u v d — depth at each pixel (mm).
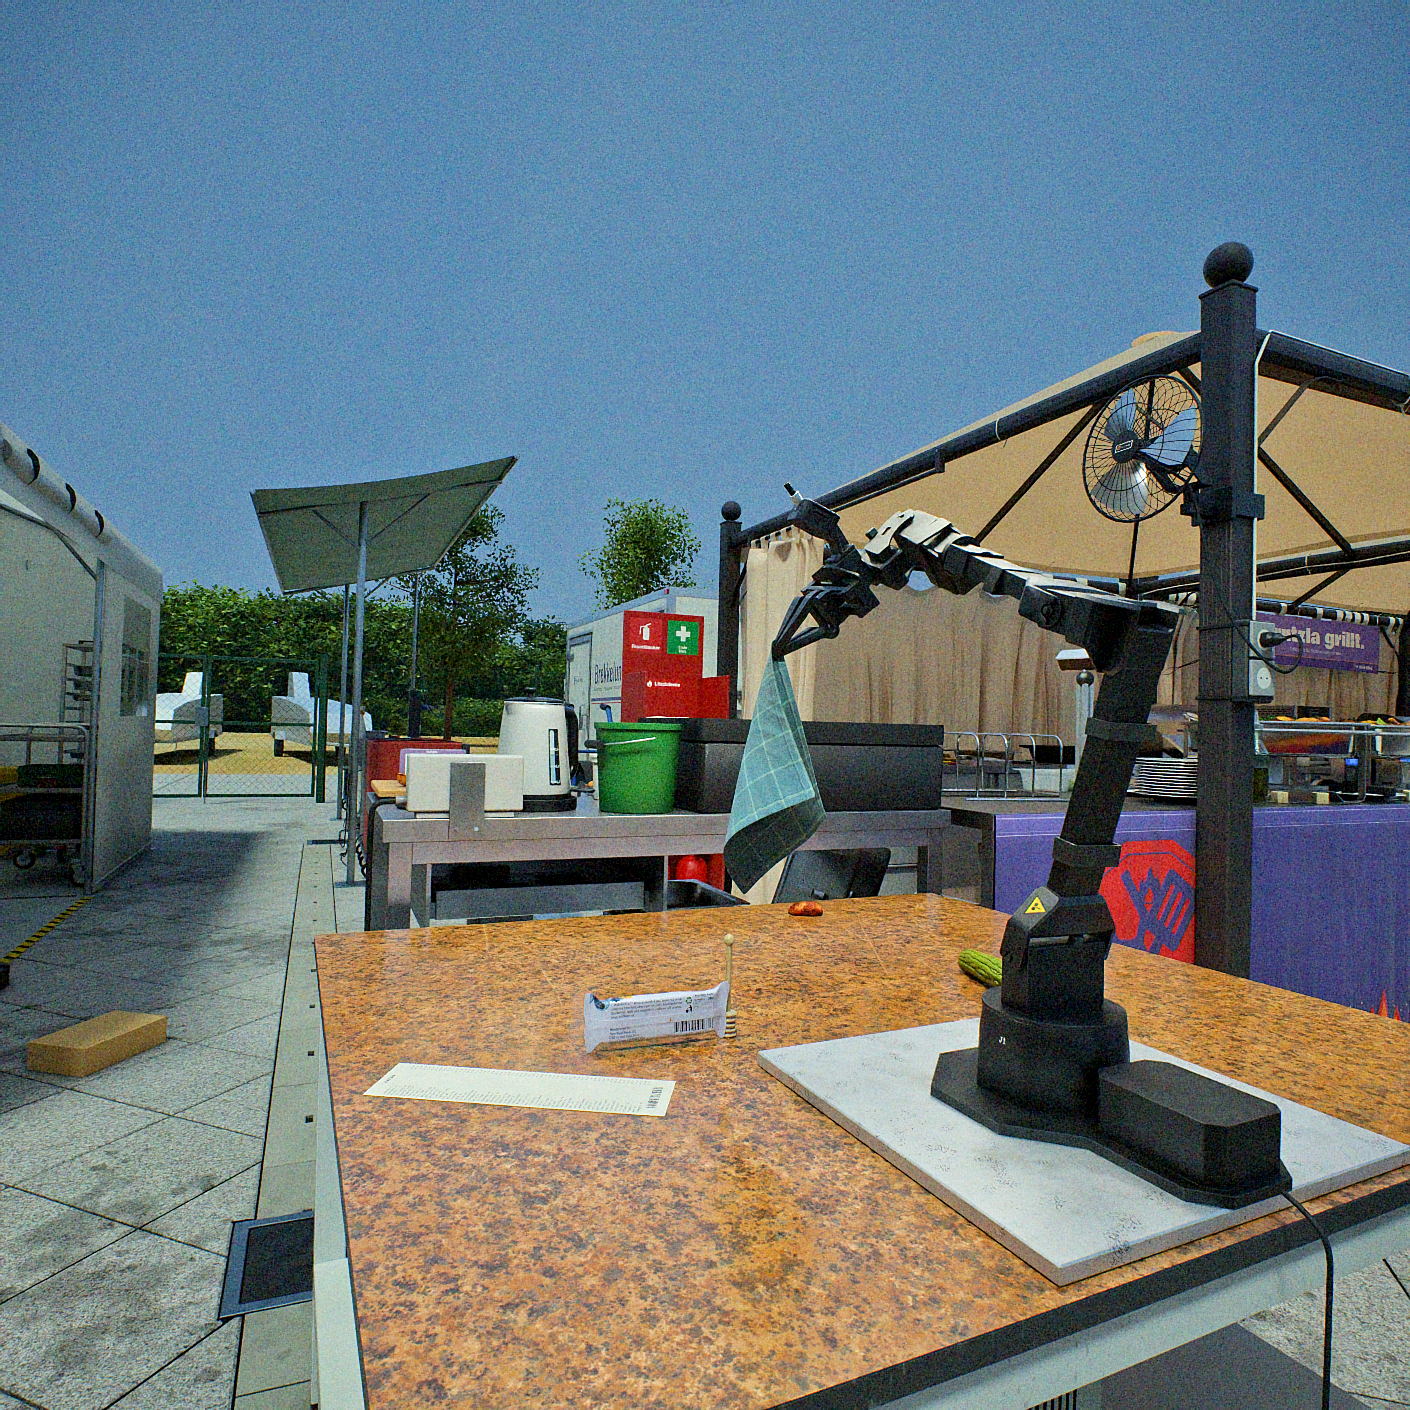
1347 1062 930
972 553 901
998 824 1934
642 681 4149
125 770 5674
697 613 7425
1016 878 1952
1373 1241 677
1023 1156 680
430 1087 814
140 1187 1943
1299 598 6637
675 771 1784
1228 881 2094
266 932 4286
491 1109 773
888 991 1157
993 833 1955
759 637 4201
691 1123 757
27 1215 1815
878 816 1915
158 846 6908
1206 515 2123
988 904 1961
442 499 6151
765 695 1001
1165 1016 1076
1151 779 2379
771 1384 454
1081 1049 737
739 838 1034
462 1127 737
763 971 1238
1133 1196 623
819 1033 990
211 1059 2686
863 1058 879
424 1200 622
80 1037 2609
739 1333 493
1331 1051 963
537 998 1089
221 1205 1885
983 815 1969
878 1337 492
